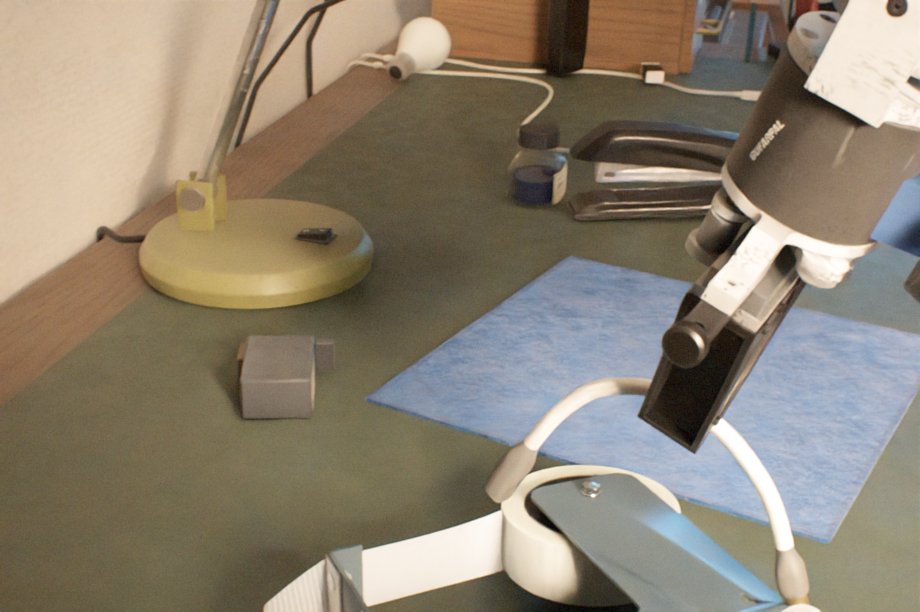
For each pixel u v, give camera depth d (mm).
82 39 973
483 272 948
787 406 761
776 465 699
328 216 976
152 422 732
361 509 654
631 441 719
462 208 1075
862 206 401
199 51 1170
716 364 456
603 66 1542
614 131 1031
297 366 743
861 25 366
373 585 596
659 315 878
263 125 1336
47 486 668
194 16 1151
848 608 589
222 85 1226
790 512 656
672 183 1148
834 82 377
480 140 1257
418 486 676
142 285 912
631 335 847
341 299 896
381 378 788
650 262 973
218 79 1216
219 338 835
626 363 809
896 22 361
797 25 401
